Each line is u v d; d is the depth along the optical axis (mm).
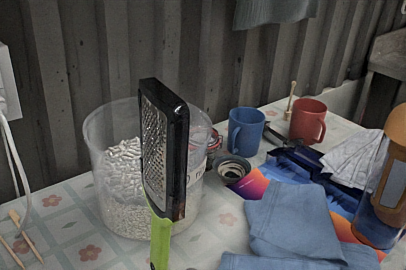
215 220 674
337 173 777
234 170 783
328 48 1221
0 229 622
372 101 1654
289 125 988
